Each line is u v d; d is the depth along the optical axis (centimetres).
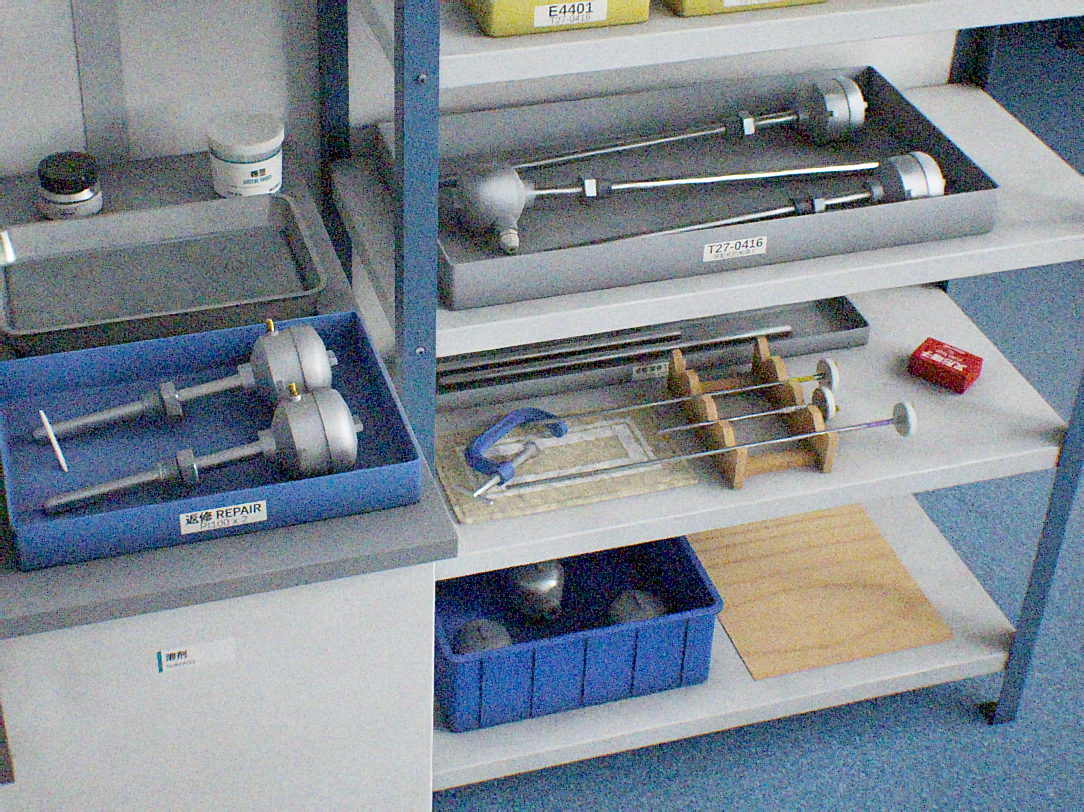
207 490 163.7
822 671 245.0
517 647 228.1
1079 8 192.2
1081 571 283.6
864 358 244.2
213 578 154.4
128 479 160.7
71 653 158.7
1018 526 292.4
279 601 162.3
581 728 235.6
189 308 181.6
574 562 261.8
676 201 214.4
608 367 240.8
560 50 177.0
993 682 263.2
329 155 221.8
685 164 222.0
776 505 220.1
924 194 206.6
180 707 166.0
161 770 169.6
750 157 223.7
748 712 239.9
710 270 201.3
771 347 242.0
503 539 212.0
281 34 211.7
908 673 245.1
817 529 269.3
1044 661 266.9
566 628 250.4
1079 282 354.0
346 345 181.9
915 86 241.9
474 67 175.3
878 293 257.7
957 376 236.7
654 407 234.1
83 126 210.9
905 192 205.9
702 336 244.5
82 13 203.2
